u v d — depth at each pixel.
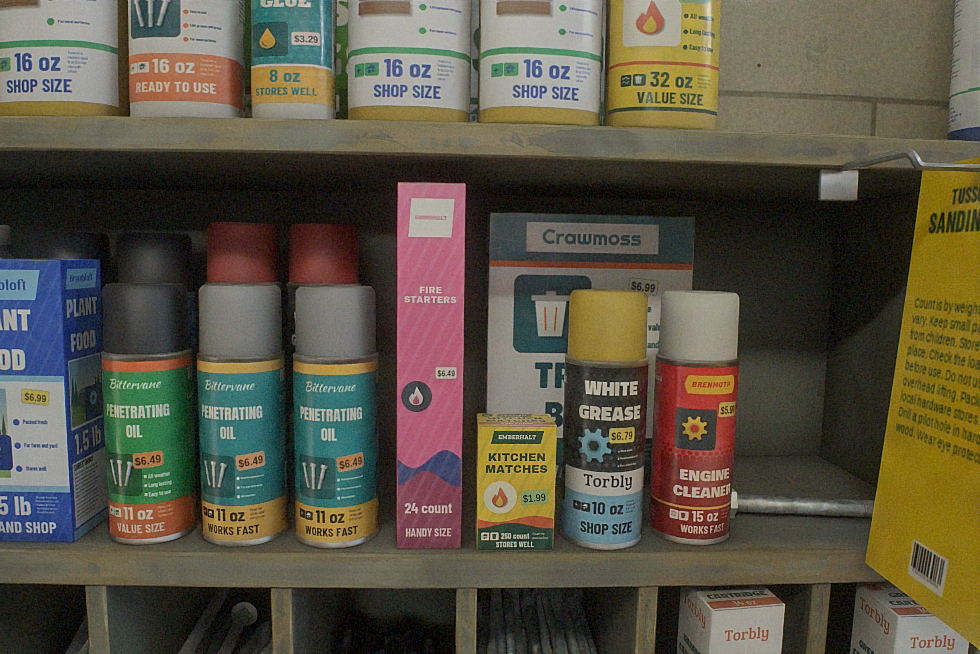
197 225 0.756
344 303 0.517
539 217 0.663
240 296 0.513
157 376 0.520
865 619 0.552
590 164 0.512
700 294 0.534
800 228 0.787
